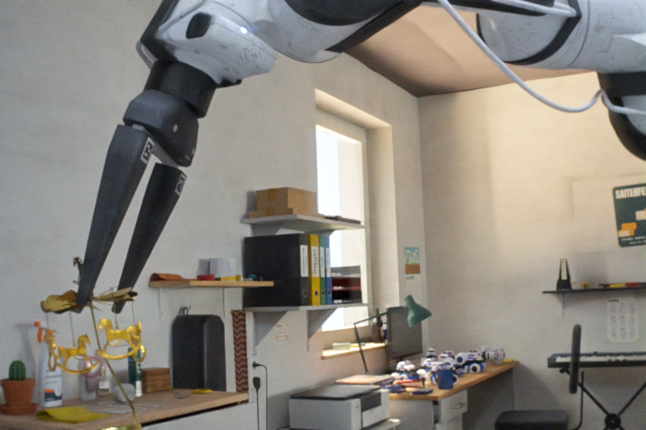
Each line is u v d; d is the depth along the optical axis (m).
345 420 3.168
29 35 2.295
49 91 2.361
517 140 5.136
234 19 0.607
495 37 0.681
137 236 0.646
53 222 2.339
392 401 3.580
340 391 3.390
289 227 3.571
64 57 2.430
